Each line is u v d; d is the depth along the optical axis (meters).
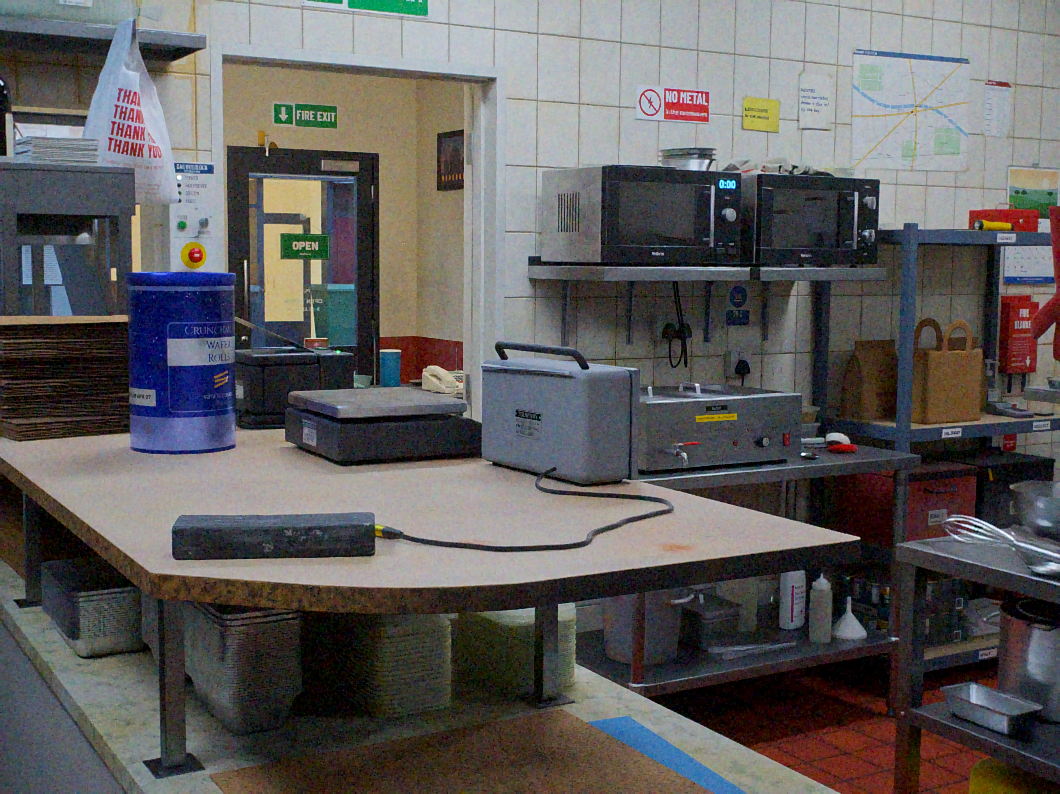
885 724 4.352
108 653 2.081
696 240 4.058
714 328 4.645
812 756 4.065
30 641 2.162
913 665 2.970
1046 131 5.383
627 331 4.458
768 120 4.676
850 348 4.967
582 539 1.419
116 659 2.065
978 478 4.828
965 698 2.971
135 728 1.764
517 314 4.252
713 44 4.533
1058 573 2.642
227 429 2.044
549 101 4.241
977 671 4.926
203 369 2.000
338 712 1.834
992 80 5.203
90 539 1.471
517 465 1.852
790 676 4.846
